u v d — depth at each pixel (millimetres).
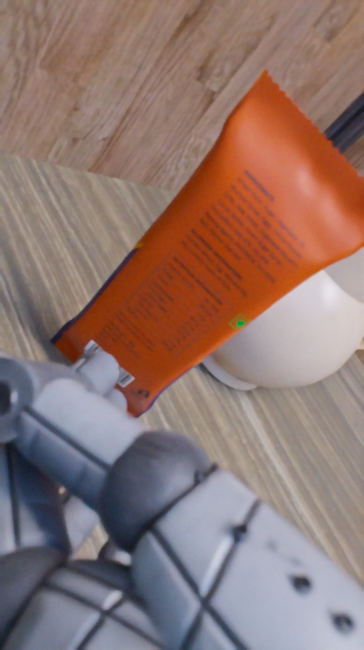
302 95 489
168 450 75
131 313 227
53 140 377
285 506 339
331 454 422
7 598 70
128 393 266
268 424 384
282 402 418
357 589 67
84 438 79
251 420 372
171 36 346
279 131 172
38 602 68
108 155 423
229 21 360
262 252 185
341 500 390
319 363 319
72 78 336
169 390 329
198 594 61
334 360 323
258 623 58
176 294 210
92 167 427
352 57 476
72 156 402
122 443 78
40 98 337
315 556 68
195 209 187
